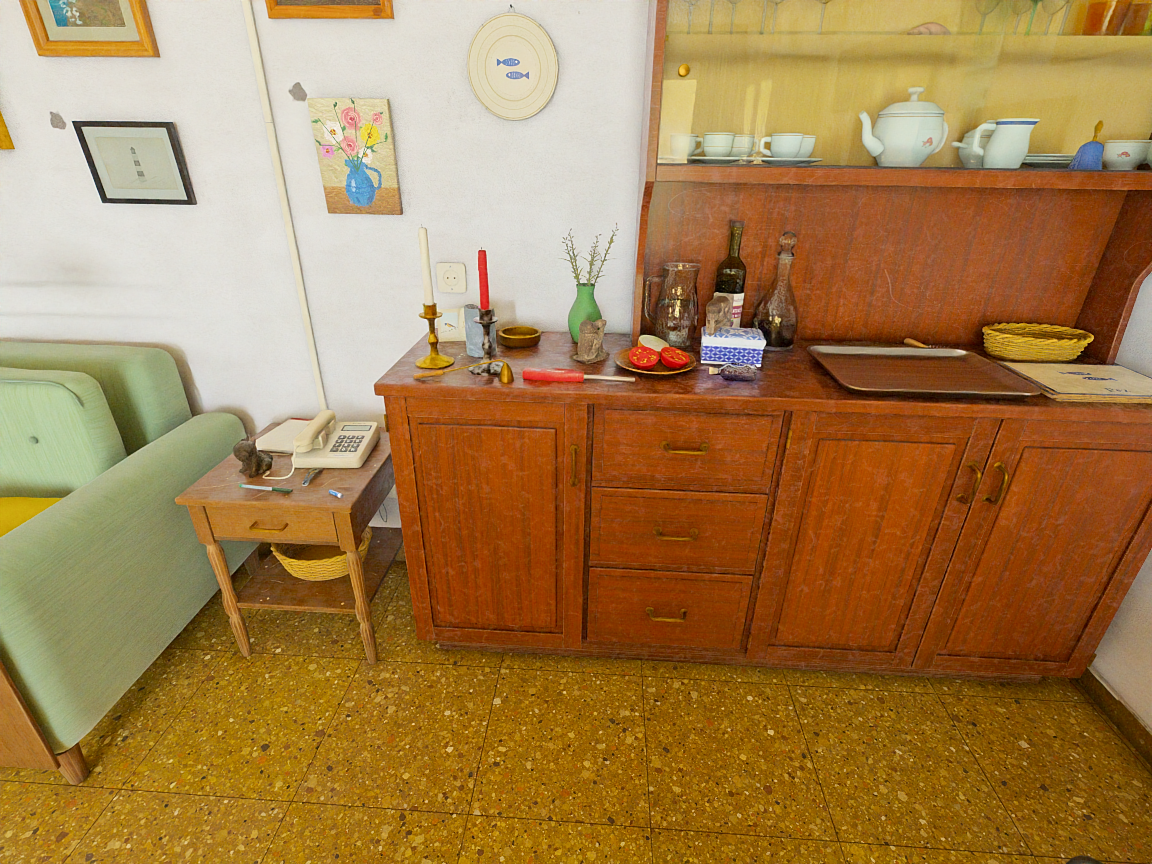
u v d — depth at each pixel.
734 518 1.370
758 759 1.387
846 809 1.284
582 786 1.323
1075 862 1.079
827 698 1.546
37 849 1.190
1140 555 1.330
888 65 1.307
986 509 1.304
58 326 1.748
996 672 1.510
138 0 1.350
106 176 1.540
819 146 1.385
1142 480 1.252
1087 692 1.567
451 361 1.370
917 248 1.473
